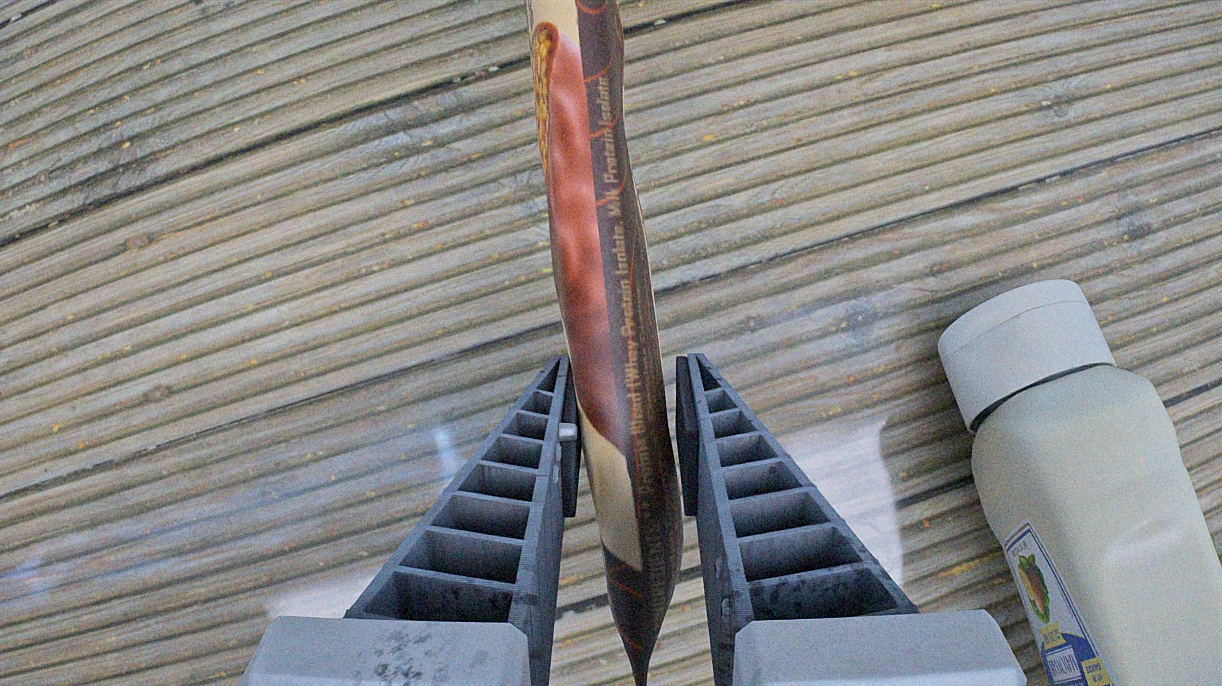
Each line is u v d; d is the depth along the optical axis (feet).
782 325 0.851
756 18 0.878
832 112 0.870
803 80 0.873
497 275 0.851
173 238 0.850
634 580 0.497
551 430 0.464
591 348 0.500
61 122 0.859
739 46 0.875
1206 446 0.847
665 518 0.508
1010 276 0.859
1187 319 0.858
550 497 0.422
